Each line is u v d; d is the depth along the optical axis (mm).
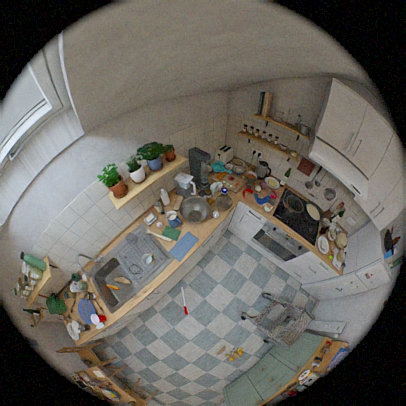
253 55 243
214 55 246
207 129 1199
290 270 1303
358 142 281
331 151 498
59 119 288
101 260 893
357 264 431
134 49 118
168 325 1186
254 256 1710
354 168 389
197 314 1285
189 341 1031
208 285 1527
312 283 1041
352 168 400
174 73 336
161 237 1026
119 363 617
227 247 1840
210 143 1381
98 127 503
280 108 823
